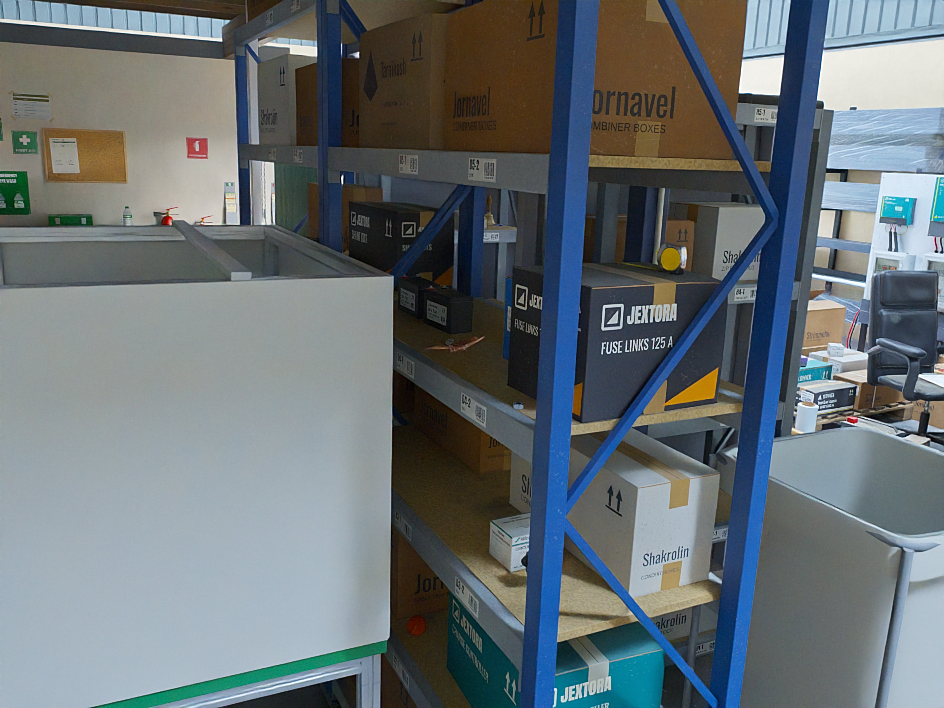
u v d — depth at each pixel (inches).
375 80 83.11
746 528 62.40
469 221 101.22
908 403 235.55
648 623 60.88
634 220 89.56
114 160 287.71
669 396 58.88
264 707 106.35
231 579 62.03
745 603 64.19
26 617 56.33
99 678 59.48
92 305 53.56
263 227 96.78
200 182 302.30
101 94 281.72
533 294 59.69
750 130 114.13
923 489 95.35
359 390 62.89
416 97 75.01
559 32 47.75
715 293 56.87
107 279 92.37
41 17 434.02
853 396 223.44
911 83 315.82
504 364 70.63
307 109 107.12
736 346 128.09
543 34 53.02
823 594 81.04
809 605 82.71
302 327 59.85
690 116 56.69
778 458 96.38
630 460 66.95
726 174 62.04
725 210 102.20
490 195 173.87
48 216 273.89
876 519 101.11
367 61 84.67
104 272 92.07
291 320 59.39
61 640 57.69
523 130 56.45
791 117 55.66
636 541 62.86
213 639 62.53
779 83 373.28
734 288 102.36
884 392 230.37
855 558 75.47
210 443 58.95
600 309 54.16
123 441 56.36
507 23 57.62
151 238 91.86
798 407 206.36
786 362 110.42
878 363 212.80
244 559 62.10
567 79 47.38
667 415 58.78
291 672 66.30
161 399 56.79
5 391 52.55
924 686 78.72
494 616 61.46
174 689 62.38
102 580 57.94
